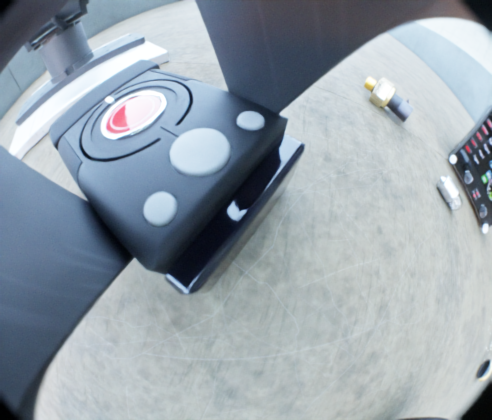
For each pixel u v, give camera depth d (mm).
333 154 102
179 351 60
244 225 52
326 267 76
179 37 193
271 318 67
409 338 57
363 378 52
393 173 100
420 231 83
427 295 66
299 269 76
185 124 56
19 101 185
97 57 135
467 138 79
